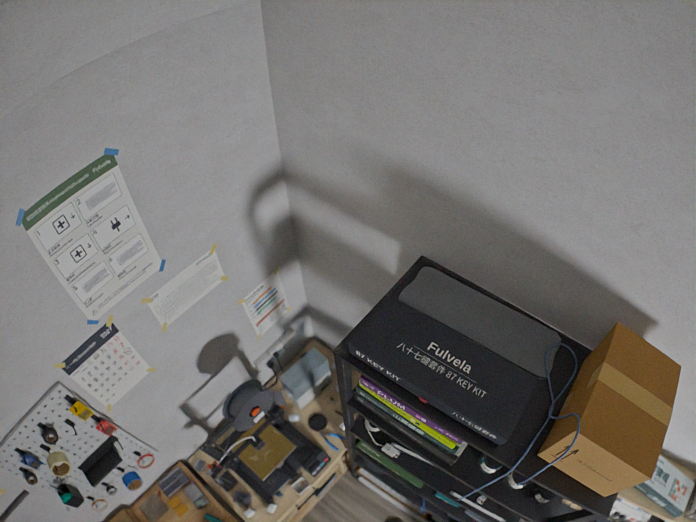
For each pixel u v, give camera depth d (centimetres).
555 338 84.5
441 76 68.9
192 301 121.3
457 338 80.9
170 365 124.8
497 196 79.0
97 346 92.7
